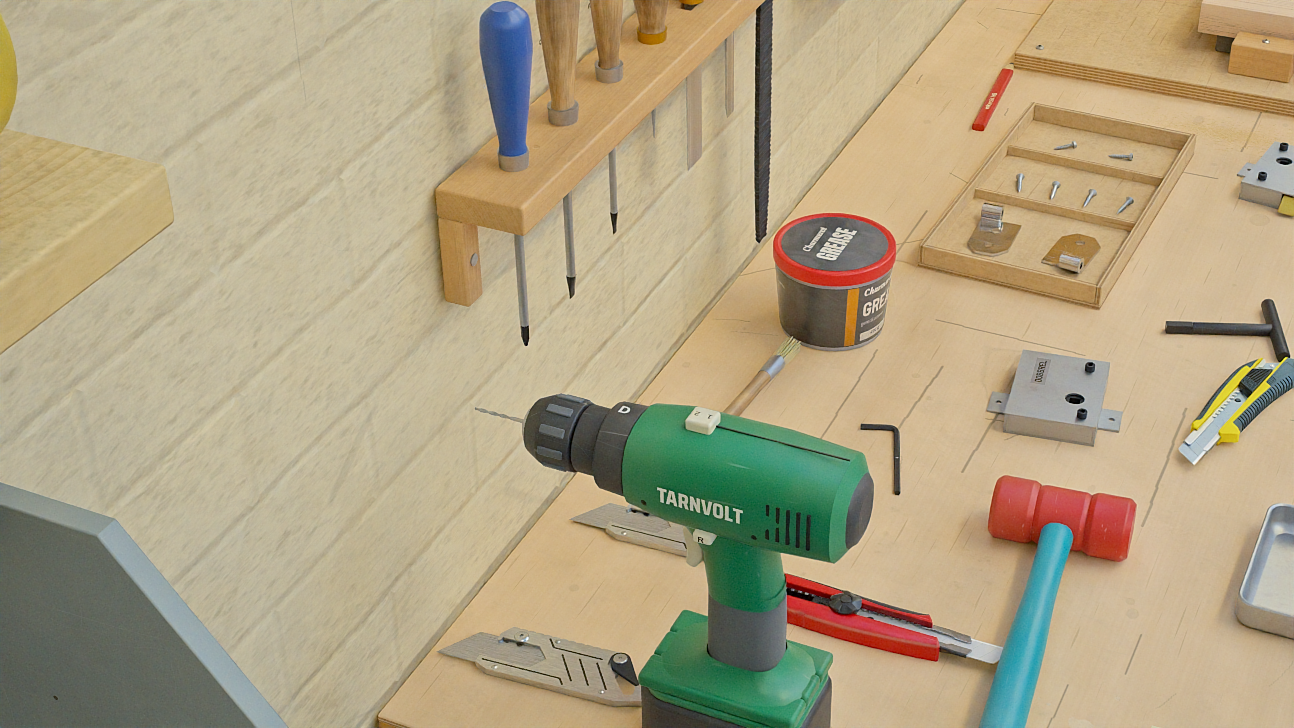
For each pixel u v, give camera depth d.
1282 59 1.931
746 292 1.682
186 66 0.947
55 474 0.927
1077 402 1.517
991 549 1.394
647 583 1.373
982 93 1.979
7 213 0.557
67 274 0.550
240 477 1.073
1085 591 1.355
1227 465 1.467
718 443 1.108
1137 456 1.479
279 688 1.162
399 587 1.272
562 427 1.151
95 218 0.556
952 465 1.475
